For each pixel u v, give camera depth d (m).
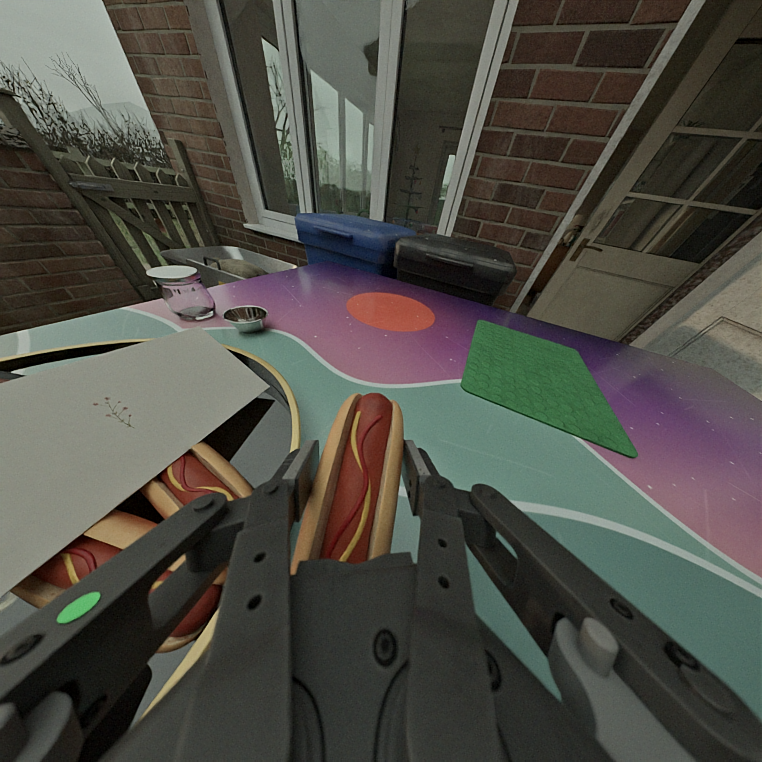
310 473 0.100
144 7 1.071
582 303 1.661
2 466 0.109
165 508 0.140
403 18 0.840
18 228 1.020
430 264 0.743
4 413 0.117
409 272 0.811
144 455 0.149
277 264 1.658
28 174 0.994
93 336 0.303
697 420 0.371
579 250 1.478
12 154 0.948
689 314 0.999
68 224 1.135
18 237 1.028
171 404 0.174
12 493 0.108
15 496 0.108
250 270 1.458
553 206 0.901
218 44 1.120
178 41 1.098
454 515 0.066
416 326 0.492
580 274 1.563
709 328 0.850
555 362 0.450
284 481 0.077
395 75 0.927
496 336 0.507
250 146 1.363
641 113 2.472
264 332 0.377
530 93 0.760
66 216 1.121
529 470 0.242
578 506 0.219
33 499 0.112
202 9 1.052
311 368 0.321
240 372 0.233
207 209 1.683
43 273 1.122
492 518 0.068
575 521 0.206
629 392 0.409
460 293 0.784
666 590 0.175
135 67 1.264
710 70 0.956
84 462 0.129
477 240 1.081
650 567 0.186
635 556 0.191
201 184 1.566
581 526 0.204
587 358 0.499
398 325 0.481
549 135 0.797
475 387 0.341
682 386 0.463
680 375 0.506
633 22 0.616
